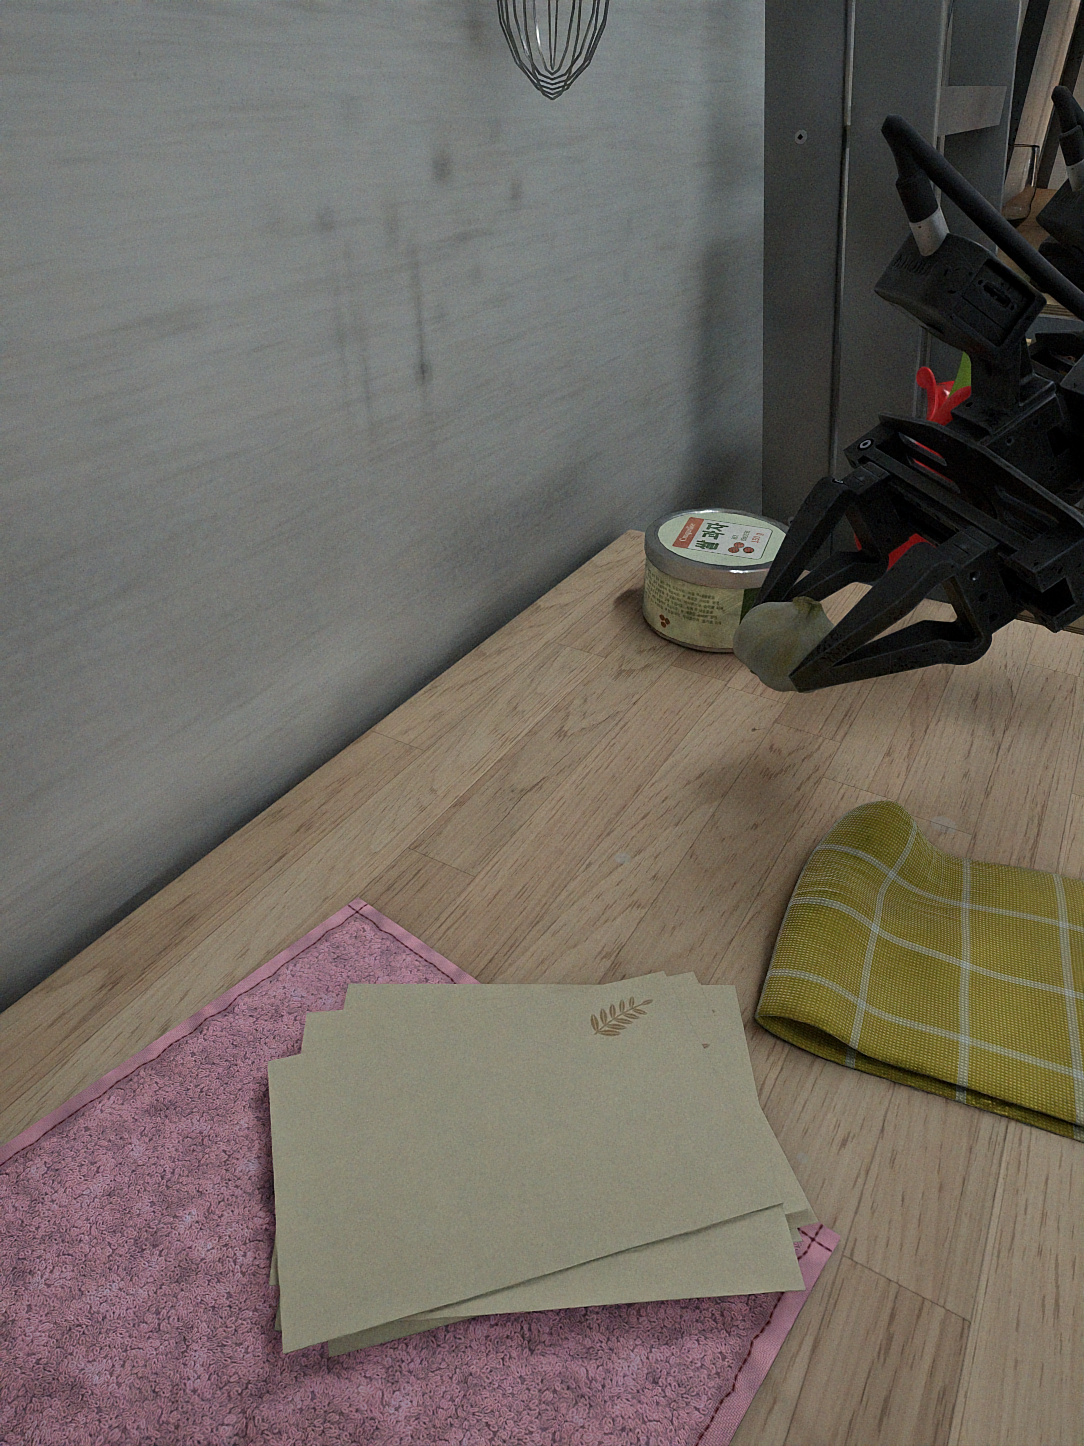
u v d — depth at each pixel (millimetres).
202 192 386
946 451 411
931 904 452
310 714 546
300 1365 291
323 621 531
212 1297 306
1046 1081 373
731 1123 346
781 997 394
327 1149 336
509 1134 342
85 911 443
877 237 728
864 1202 340
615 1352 295
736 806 523
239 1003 403
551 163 594
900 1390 291
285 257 433
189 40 362
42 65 319
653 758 558
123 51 341
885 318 750
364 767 546
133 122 352
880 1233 331
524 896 463
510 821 509
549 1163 332
